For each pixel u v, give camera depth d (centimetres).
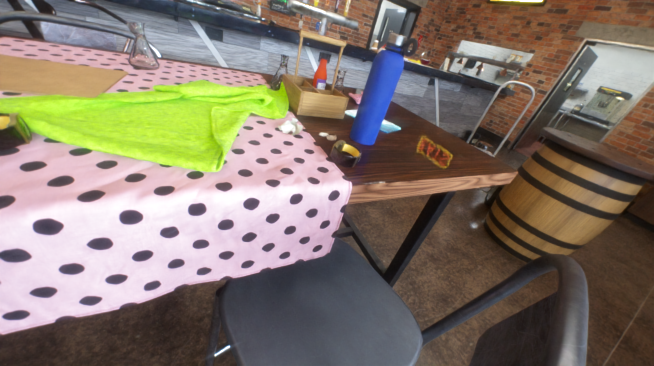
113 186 29.5
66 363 77.6
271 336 44.5
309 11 240.8
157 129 41.6
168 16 163.9
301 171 43.4
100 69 61.1
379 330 50.4
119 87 55.3
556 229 160.1
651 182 329.7
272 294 51.4
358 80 257.7
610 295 174.7
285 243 44.9
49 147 32.6
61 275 28.9
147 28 162.8
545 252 170.8
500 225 189.4
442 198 81.0
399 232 177.7
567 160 152.4
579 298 23.4
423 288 139.7
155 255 33.6
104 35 82.3
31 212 24.2
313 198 40.9
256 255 43.1
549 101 437.2
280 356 42.2
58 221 25.4
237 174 38.0
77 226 26.5
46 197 25.7
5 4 130.7
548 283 169.6
